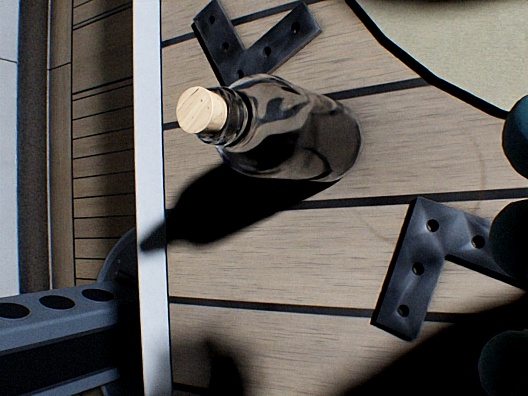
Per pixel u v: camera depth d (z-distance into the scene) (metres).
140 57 0.323
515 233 0.075
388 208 0.228
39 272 1.292
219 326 0.277
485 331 0.204
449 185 0.213
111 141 1.213
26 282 1.257
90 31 1.269
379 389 0.228
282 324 0.256
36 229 1.294
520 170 0.065
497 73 0.198
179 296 0.293
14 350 0.605
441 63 0.211
